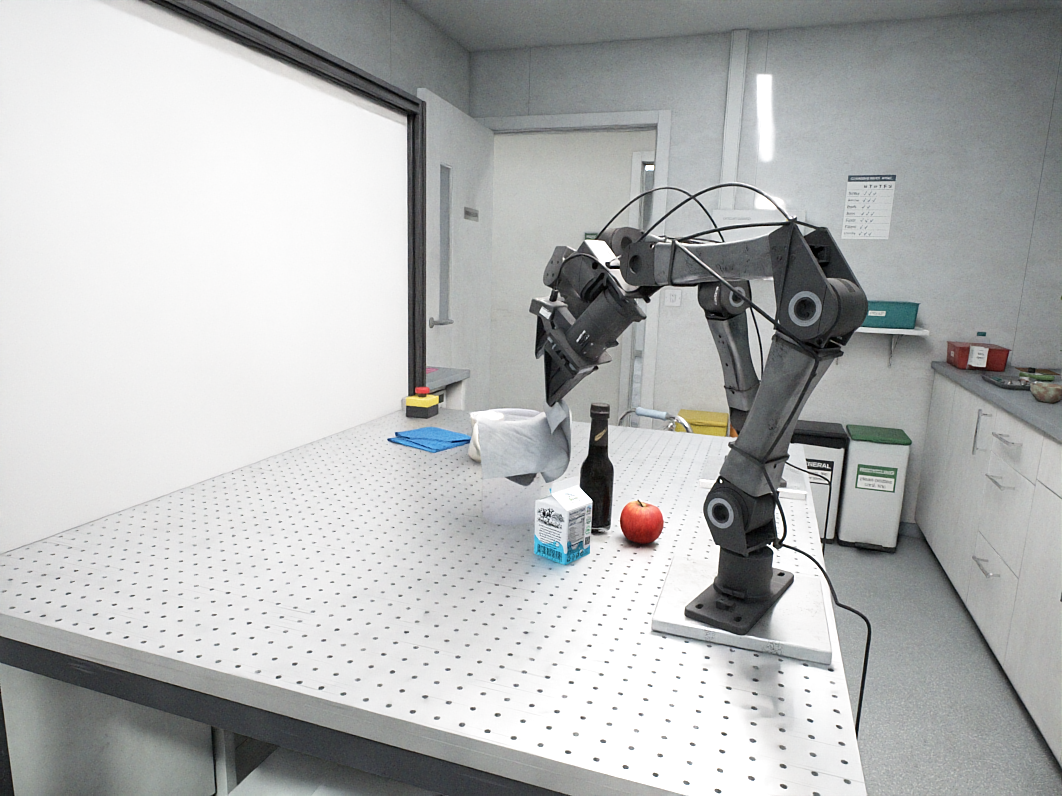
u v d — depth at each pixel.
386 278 1.867
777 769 0.591
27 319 0.971
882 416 3.457
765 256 0.766
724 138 3.435
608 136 4.837
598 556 1.021
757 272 0.776
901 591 2.881
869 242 3.344
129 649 0.747
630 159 4.815
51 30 0.967
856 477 3.269
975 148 3.141
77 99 1.011
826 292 0.708
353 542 1.050
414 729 0.639
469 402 3.803
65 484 1.047
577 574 0.958
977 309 3.246
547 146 4.987
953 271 3.251
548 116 3.726
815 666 0.750
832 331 0.724
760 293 3.544
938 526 3.017
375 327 1.837
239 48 1.298
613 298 0.954
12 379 0.959
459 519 1.153
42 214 0.978
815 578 0.930
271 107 1.393
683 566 0.955
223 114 1.276
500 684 0.700
